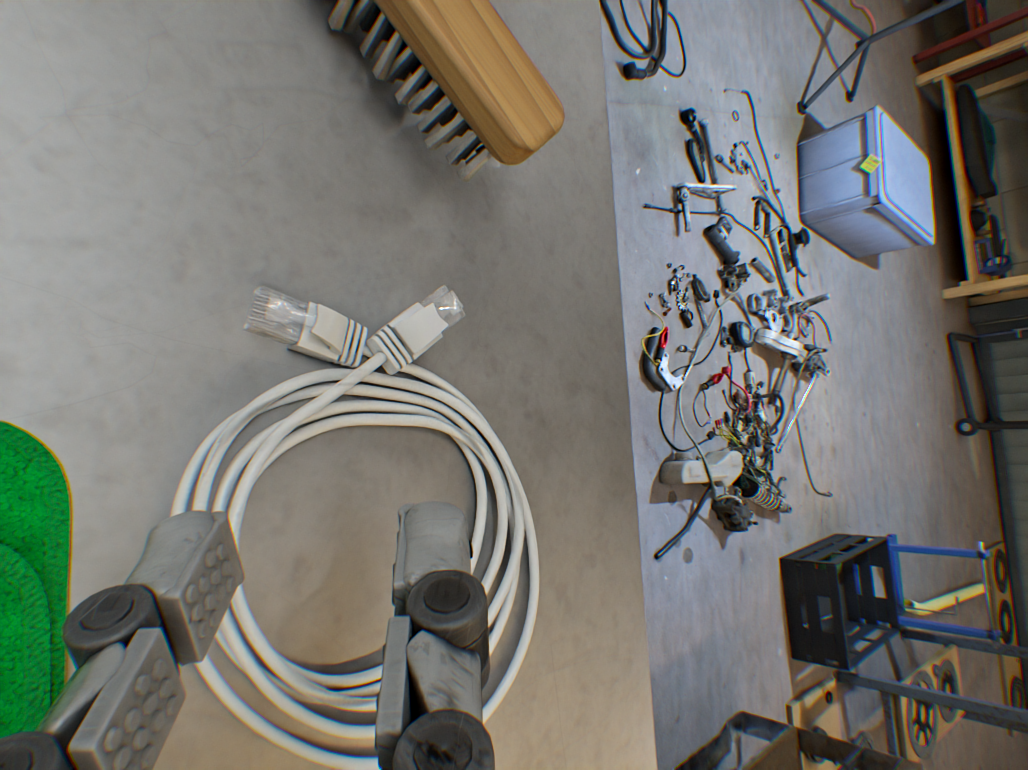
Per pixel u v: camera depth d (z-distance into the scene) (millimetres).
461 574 111
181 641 114
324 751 174
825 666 2116
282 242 186
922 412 2972
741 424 1903
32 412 144
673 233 1837
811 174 2360
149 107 167
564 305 260
